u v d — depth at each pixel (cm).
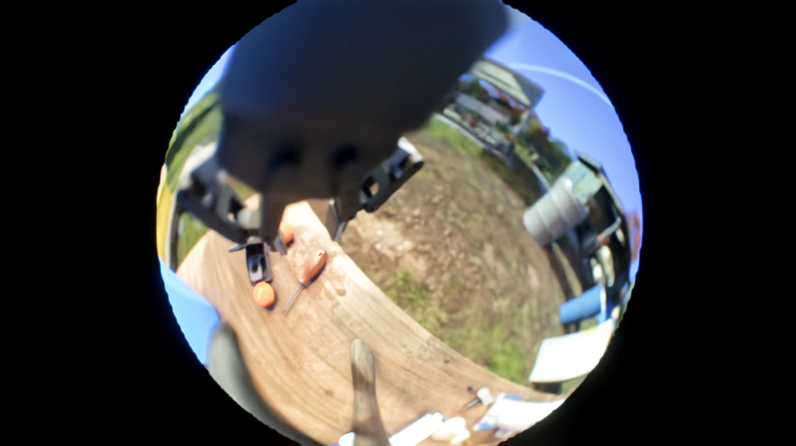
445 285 87.4
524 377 46.3
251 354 9.5
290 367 11.9
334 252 26.3
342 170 5.1
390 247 93.1
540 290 103.8
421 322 71.6
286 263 22.2
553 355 42.9
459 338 67.6
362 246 88.9
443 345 21.0
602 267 157.9
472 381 16.2
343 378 13.9
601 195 171.1
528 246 134.2
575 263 169.2
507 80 270.2
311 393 10.0
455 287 88.6
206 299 9.1
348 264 26.0
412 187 128.9
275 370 10.1
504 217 147.3
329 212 12.0
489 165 222.6
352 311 21.5
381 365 17.0
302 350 14.8
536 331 75.6
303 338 16.1
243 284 16.3
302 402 7.8
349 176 5.7
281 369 10.8
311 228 27.6
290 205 6.2
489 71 287.9
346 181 5.8
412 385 15.4
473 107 307.8
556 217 111.9
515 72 136.1
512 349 65.2
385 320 22.1
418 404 12.6
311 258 22.4
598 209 197.1
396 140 6.2
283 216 5.5
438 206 125.4
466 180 164.6
